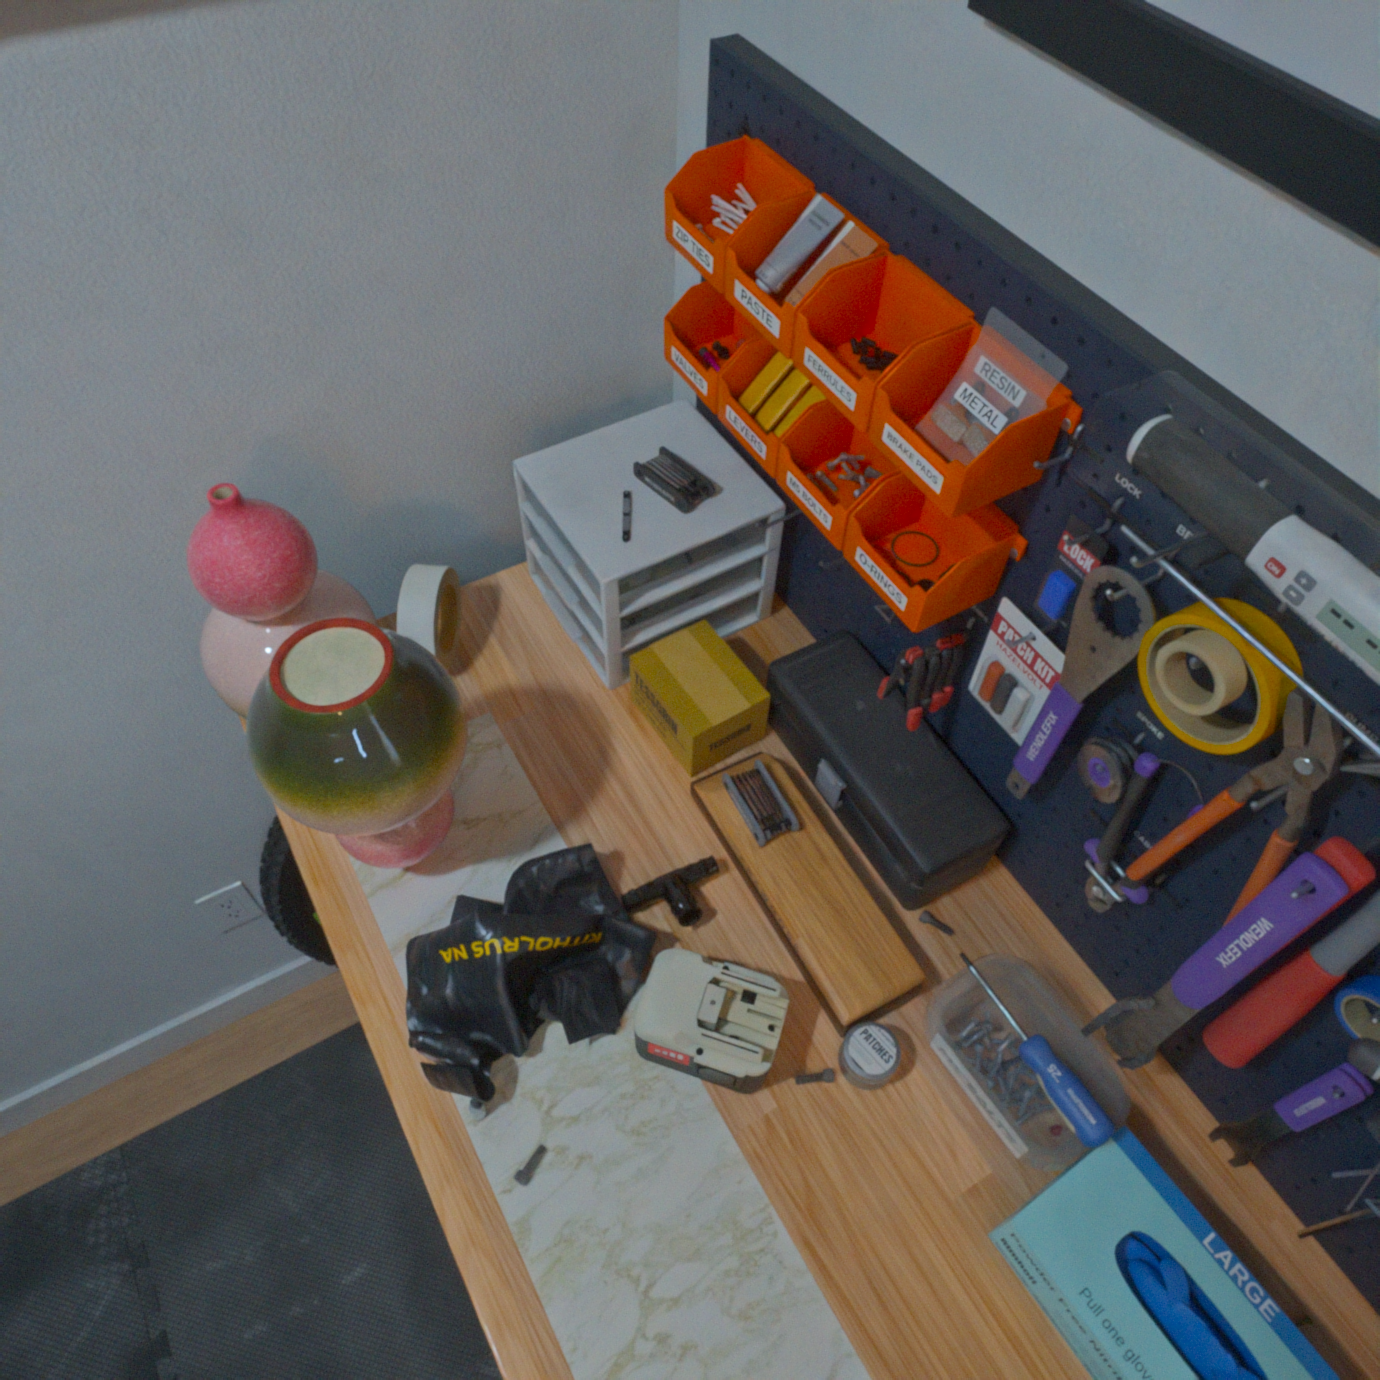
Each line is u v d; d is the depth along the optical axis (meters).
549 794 1.039
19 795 1.227
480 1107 0.836
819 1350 0.763
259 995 1.830
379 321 1.028
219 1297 1.594
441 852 0.996
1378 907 0.591
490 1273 0.786
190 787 1.371
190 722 1.286
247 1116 1.752
